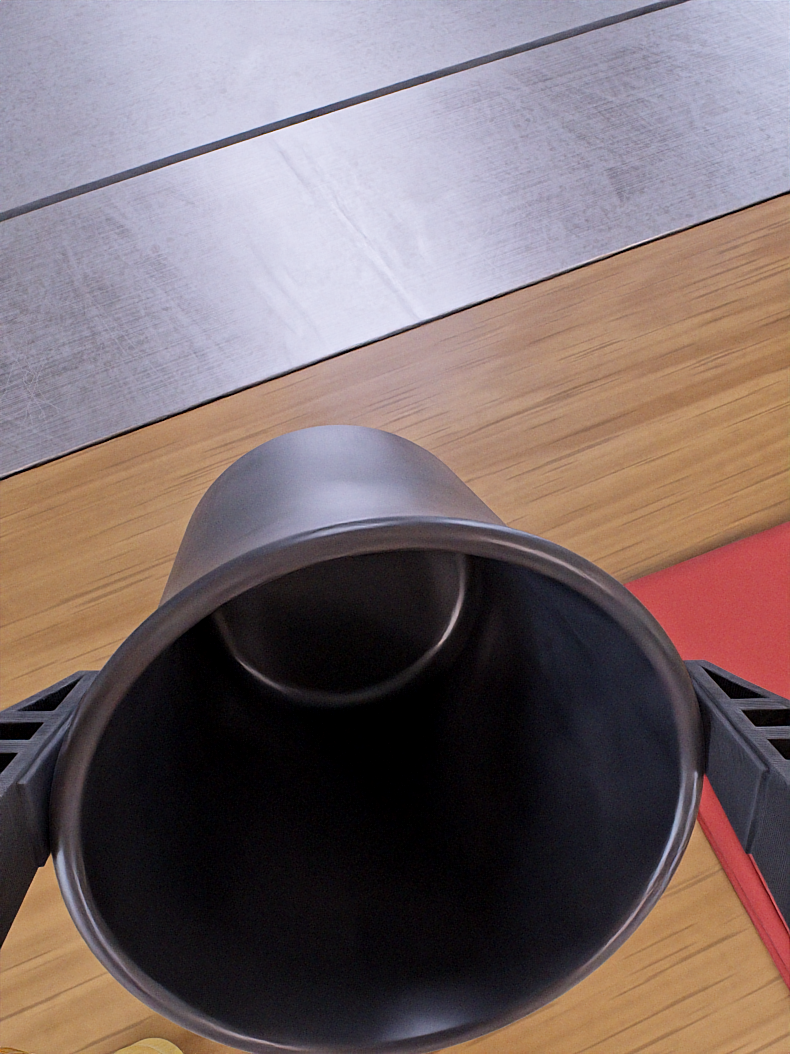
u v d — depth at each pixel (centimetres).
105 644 28.4
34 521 30.5
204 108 39.6
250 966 12.1
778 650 26.9
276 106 39.5
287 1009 11.9
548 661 14.4
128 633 28.5
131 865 11.1
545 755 14.2
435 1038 12.0
